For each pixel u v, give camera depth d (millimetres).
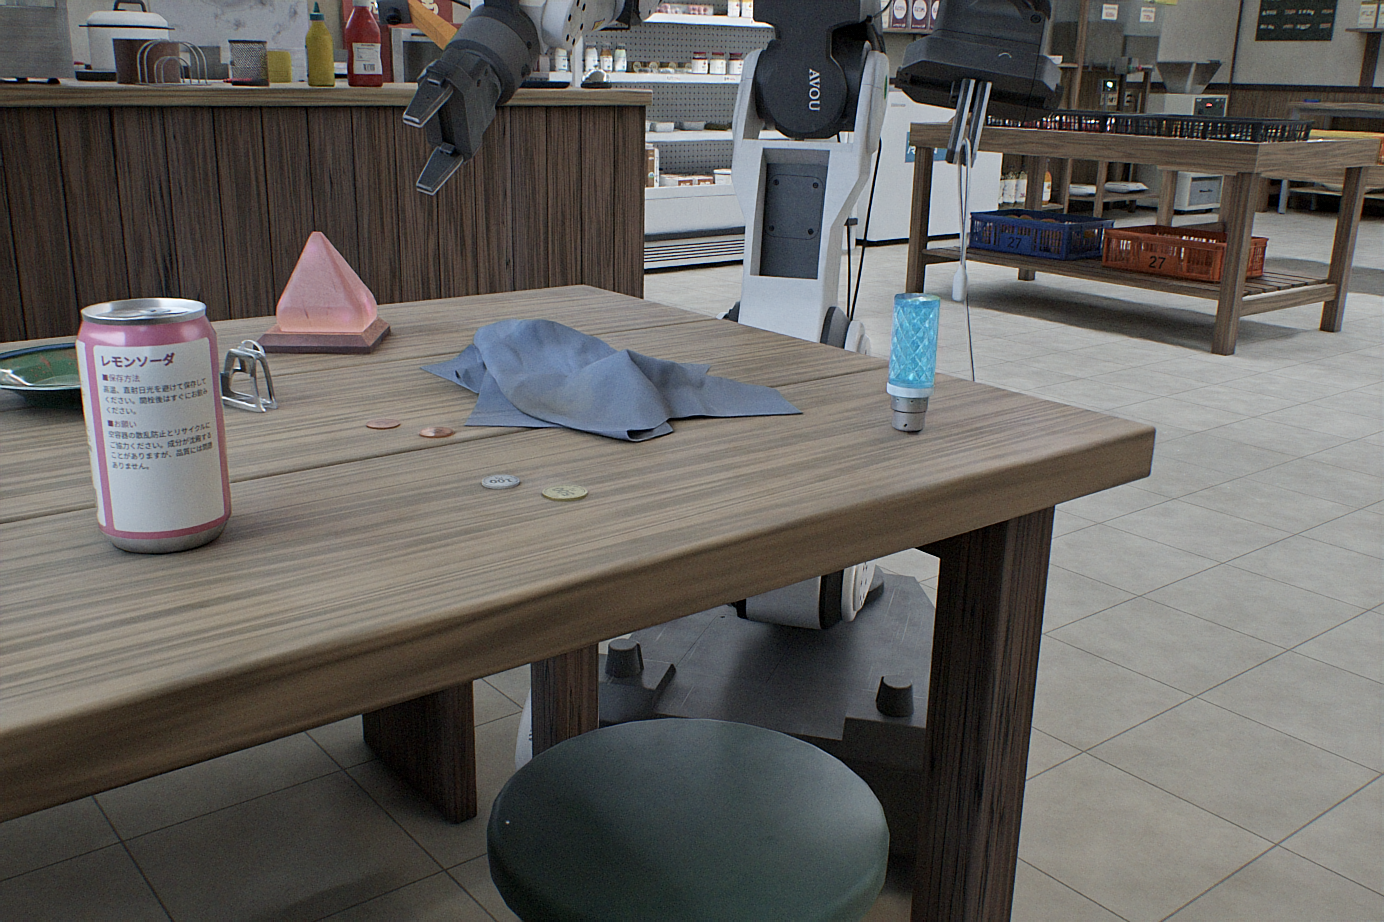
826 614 1764
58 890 1561
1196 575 2625
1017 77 971
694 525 720
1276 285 4962
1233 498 3108
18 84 2626
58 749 503
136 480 643
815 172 1590
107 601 604
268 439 865
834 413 960
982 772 993
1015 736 1008
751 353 1156
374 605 606
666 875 895
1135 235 5174
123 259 2771
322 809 1741
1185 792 1828
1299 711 2070
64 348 1019
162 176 2779
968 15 993
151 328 628
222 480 674
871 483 800
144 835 1675
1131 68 8815
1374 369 4531
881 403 992
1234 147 4517
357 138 3027
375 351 1132
